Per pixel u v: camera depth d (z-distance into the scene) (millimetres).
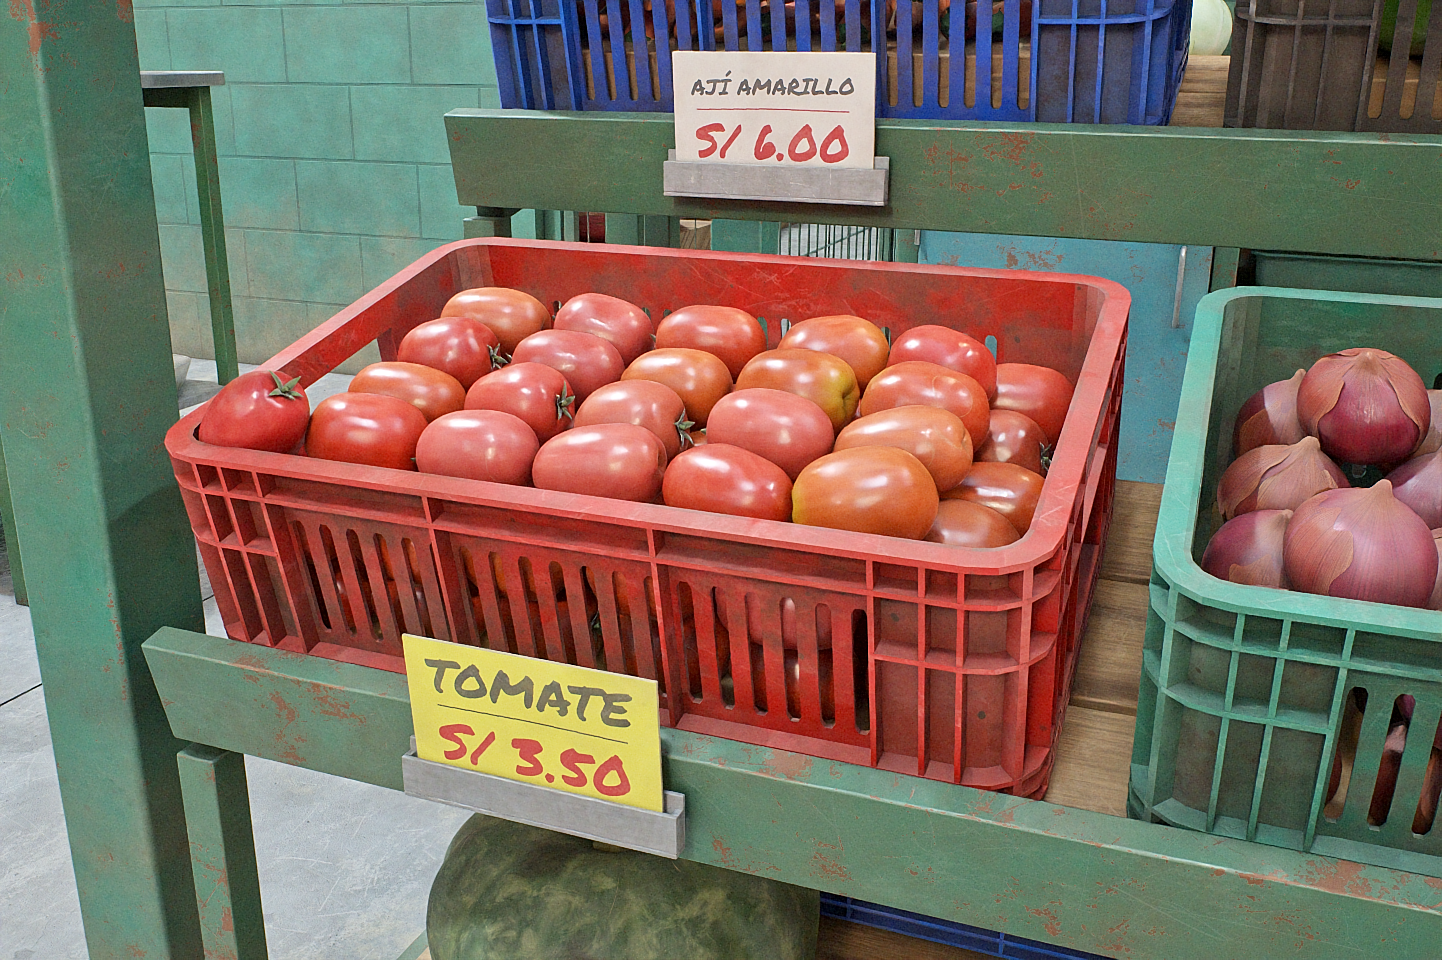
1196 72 1163
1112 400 831
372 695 755
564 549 701
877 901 688
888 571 633
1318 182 841
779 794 675
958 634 620
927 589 621
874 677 651
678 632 701
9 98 758
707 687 713
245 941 896
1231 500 727
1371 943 586
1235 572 662
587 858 921
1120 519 934
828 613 674
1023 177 908
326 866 1513
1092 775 717
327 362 897
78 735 893
